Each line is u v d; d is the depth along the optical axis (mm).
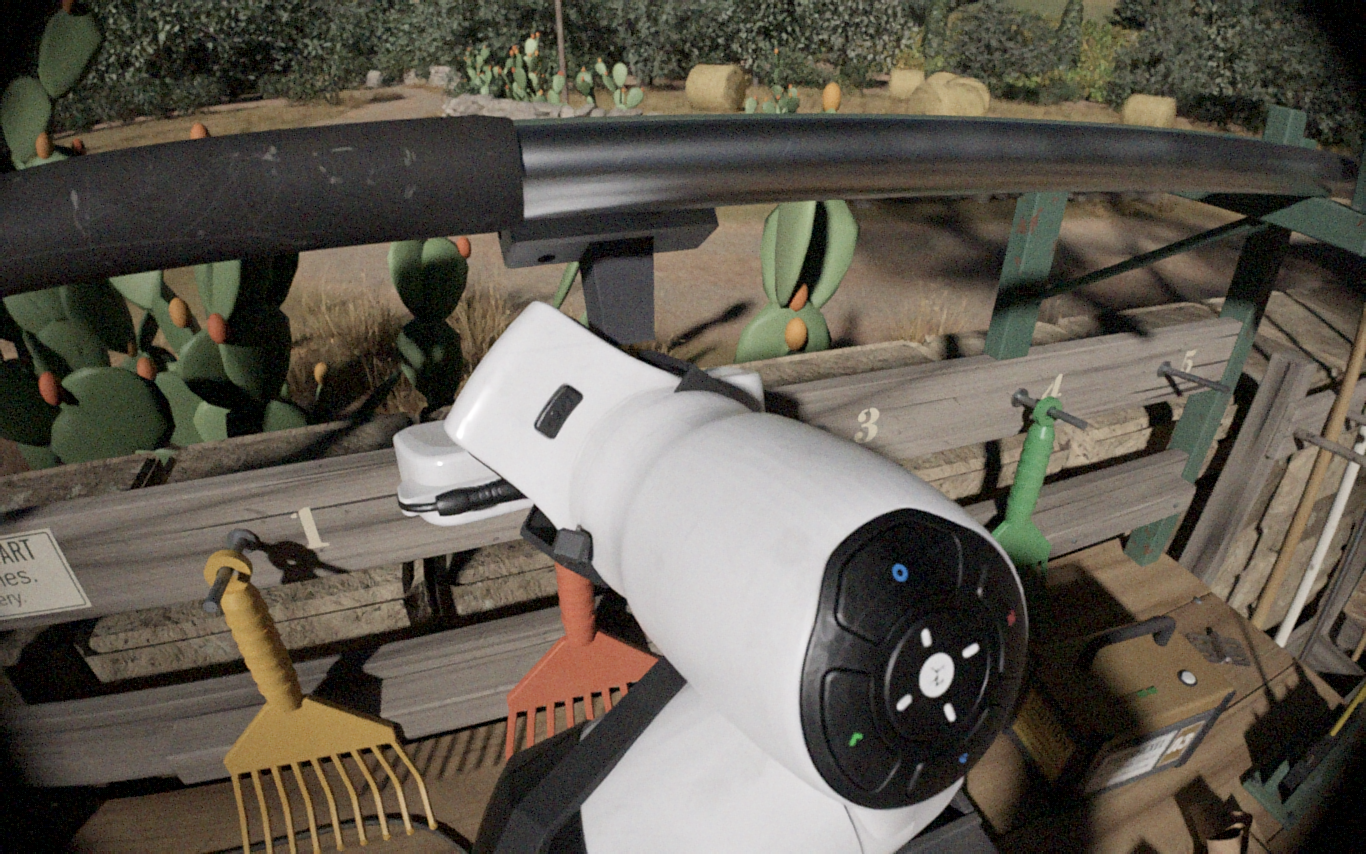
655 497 190
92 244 162
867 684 136
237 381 1289
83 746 492
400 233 195
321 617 628
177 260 177
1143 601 898
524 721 738
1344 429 1040
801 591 140
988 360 641
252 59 29031
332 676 547
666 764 197
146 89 19988
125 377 1072
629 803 189
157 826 590
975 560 149
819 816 192
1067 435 954
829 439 184
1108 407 738
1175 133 292
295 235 183
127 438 1178
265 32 32592
